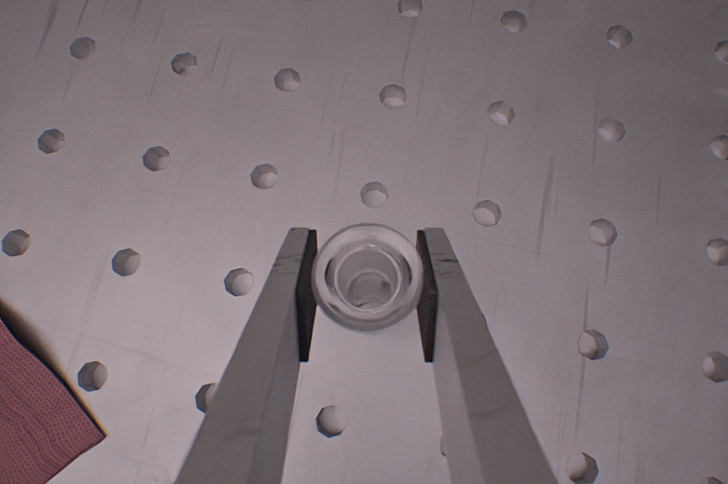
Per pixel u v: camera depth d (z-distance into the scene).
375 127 0.248
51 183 0.244
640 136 0.245
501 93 0.251
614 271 0.231
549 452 0.214
